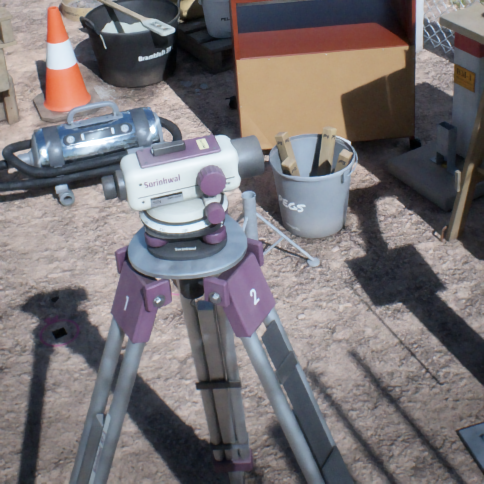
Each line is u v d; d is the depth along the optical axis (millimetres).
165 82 4216
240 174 1207
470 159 2803
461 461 2224
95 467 1272
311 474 1267
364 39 3411
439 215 3149
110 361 1280
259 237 3105
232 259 1209
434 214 3156
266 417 2393
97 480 1272
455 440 2283
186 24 4498
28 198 3414
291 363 1265
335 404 2417
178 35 4510
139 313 1210
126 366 1232
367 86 3402
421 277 2860
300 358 2579
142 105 4027
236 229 1268
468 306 2725
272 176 3442
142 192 1173
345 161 2982
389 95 3422
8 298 2899
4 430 2409
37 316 2812
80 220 3263
